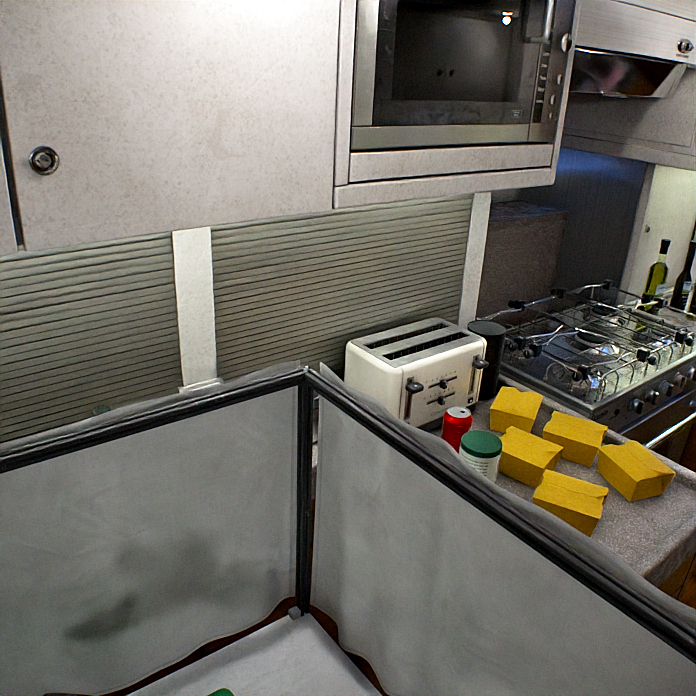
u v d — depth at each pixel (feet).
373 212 4.690
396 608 3.306
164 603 3.488
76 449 2.660
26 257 3.290
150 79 2.724
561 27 4.254
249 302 4.302
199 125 2.946
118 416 2.900
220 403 3.056
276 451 3.632
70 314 3.556
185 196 3.037
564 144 7.612
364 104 3.487
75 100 2.565
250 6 2.874
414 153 3.850
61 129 2.574
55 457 2.615
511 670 2.702
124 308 3.753
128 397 3.987
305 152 3.365
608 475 4.454
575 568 2.103
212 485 3.360
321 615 5.187
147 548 3.283
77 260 3.470
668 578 4.105
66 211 2.713
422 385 4.524
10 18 2.297
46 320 3.481
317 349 4.849
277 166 3.292
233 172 3.148
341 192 3.613
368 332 5.125
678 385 6.185
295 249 4.376
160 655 3.606
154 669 3.615
